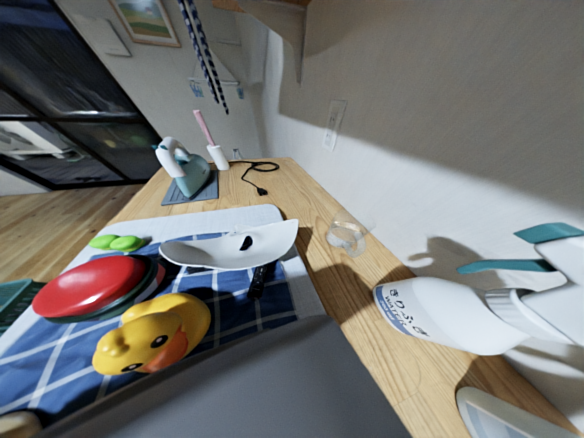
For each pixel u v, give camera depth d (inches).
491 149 5.23
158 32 39.28
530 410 5.42
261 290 6.65
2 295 29.08
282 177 20.77
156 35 39.59
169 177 19.40
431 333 5.10
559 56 3.77
